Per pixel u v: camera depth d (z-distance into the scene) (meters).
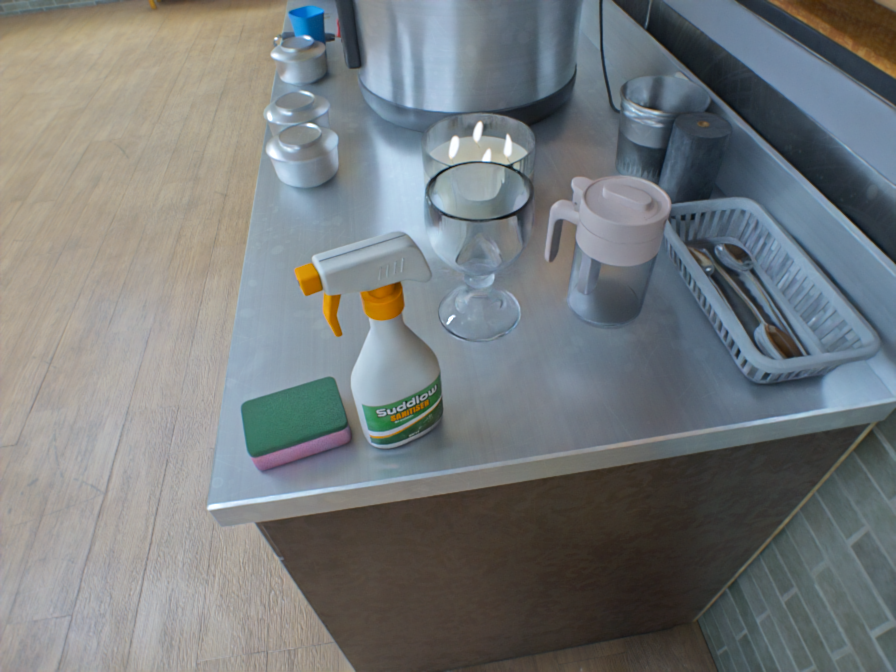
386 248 0.406
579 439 0.549
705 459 0.603
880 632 0.691
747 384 0.588
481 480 0.550
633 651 1.172
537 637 1.017
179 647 1.202
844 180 0.662
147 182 2.500
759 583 0.953
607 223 0.546
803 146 0.721
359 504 0.548
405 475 0.529
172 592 1.283
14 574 1.316
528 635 0.998
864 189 0.634
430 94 0.909
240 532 1.379
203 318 1.895
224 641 1.209
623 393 0.585
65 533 1.386
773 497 0.713
